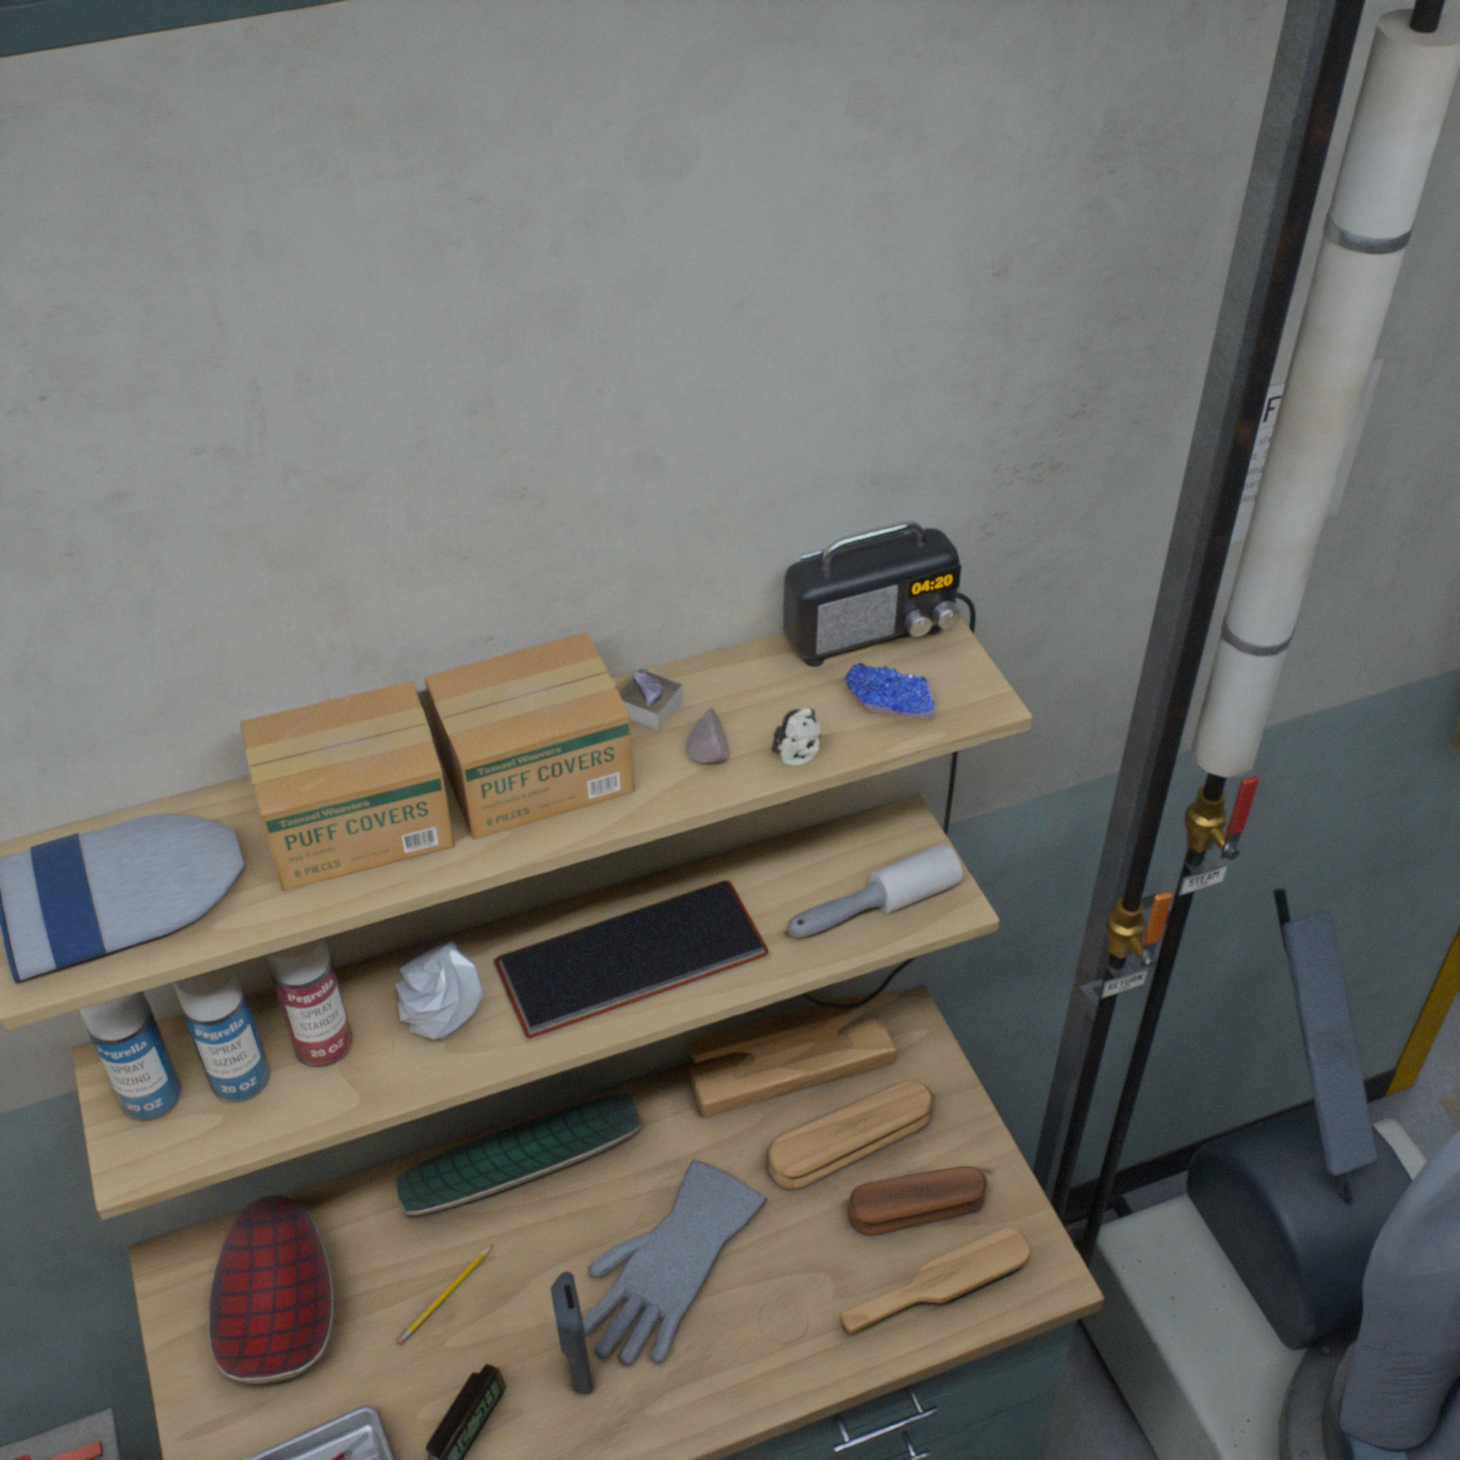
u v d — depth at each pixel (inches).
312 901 67.23
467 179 58.07
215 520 63.30
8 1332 91.63
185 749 69.87
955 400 72.36
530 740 67.01
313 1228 88.02
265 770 66.01
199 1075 77.71
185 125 53.56
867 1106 93.58
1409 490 87.23
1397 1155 109.48
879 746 72.68
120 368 58.07
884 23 59.80
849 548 74.60
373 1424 83.28
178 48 51.99
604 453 67.64
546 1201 91.78
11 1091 79.46
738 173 61.61
